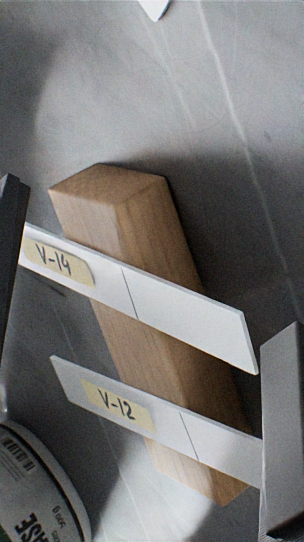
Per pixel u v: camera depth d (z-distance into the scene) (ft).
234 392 1.257
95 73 1.169
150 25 1.046
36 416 1.880
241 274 1.138
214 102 1.027
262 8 0.909
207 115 1.046
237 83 0.985
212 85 1.016
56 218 1.424
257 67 0.952
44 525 1.843
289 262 1.060
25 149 1.395
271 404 0.524
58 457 1.896
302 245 1.029
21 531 1.814
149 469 1.598
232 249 1.128
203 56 1.005
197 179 1.115
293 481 0.484
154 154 1.156
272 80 0.945
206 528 1.541
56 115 1.285
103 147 1.234
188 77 1.040
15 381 1.876
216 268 1.172
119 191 1.147
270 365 0.539
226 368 1.244
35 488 1.852
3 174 1.487
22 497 1.834
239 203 1.077
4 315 0.399
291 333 0.538
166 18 1.021
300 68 0.909
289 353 0.532
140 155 1.180
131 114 1.153
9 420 2.011
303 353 0.529
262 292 1.124
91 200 1.149
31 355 1.751
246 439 1.126
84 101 1.217
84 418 1.704
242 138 1.020
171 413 1.238
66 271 1.268
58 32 1.187
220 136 1.046
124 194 1.134
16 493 1.832
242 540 1.465
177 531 1.632
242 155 1.033
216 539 1.532
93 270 1.213
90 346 1.545
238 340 1.039
